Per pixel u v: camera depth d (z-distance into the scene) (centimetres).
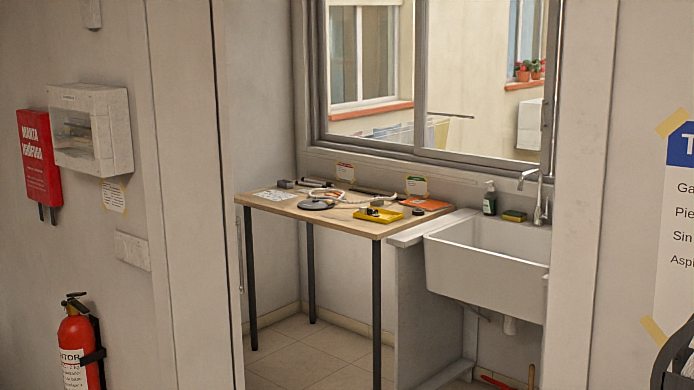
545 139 301.9
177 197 178.9
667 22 86.9
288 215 328.6
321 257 408.3
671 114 88.7
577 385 104.8
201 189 184.1
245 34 364.6
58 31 195.7
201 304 190.4
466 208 329.1
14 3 211.2
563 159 99.1
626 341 98.9
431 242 285.7
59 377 246.2
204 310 191.5
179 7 170.3
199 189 183.6
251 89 373.6
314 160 396.0
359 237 383.8
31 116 209.6
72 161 184.7
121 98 175.8
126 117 177.7
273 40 379.5
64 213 216.7
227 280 198.5
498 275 267.0
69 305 209.4
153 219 179.3
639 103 91.1
